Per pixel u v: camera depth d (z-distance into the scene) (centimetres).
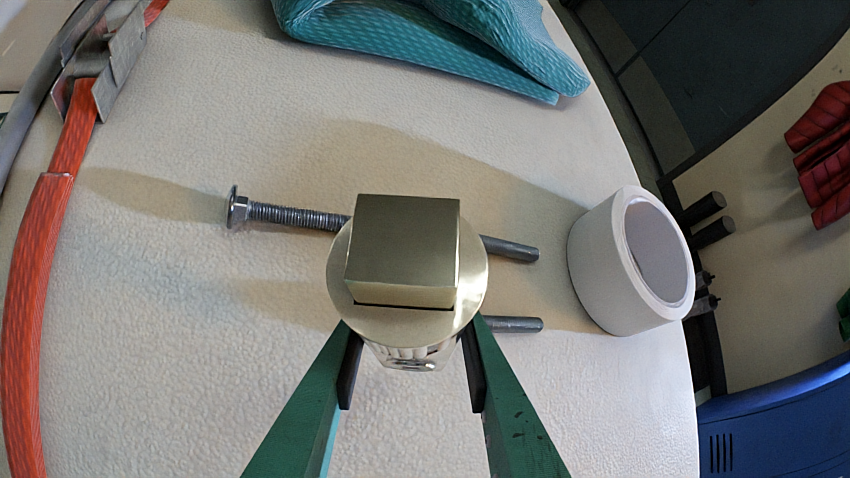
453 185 23.6
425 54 26.1
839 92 60.0
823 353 77.0
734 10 122.4
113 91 16.7
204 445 12.8
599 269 21.6
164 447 11.9
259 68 22.2
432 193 22.7
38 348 10.6
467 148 25.5
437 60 26.5
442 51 26.5
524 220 24.6
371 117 23.6
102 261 14.0
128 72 18.1
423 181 22.9
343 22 23.9
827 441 42.7
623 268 20.0
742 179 128.7
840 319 71.1
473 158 25.3
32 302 10.7
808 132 82.1
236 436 13.5
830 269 80.3
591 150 31.7
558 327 22.0
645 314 20.1
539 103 31.7
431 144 24.4
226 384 14.3
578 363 21.4
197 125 18.9
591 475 18.3
